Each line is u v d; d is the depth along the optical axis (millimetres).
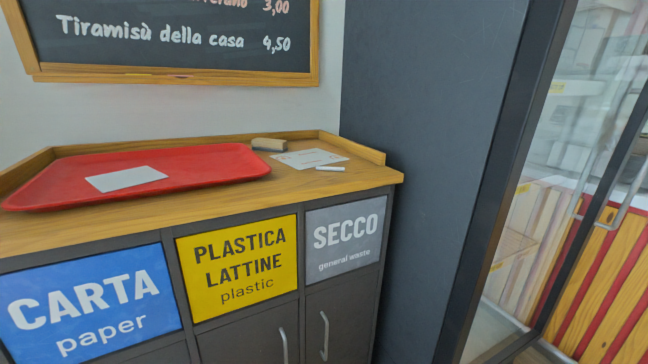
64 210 444
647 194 914
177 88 797
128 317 500
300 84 877
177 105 812
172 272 504
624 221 965
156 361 558
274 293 644
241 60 841
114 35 687
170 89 790
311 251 651
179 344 569
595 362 1105
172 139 808
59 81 617
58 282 427
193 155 760
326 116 1055
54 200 471
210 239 520
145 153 724
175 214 448
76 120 718
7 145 675
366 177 633
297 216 595
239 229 541
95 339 486
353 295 785
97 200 452
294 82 866
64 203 425
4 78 634
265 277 615
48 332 446
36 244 376
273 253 601
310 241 639
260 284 615
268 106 938
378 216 717
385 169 695
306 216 607
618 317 1020
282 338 669
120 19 683
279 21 852
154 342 538
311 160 749
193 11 744
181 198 499
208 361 622
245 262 575
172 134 833
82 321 465
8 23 596
